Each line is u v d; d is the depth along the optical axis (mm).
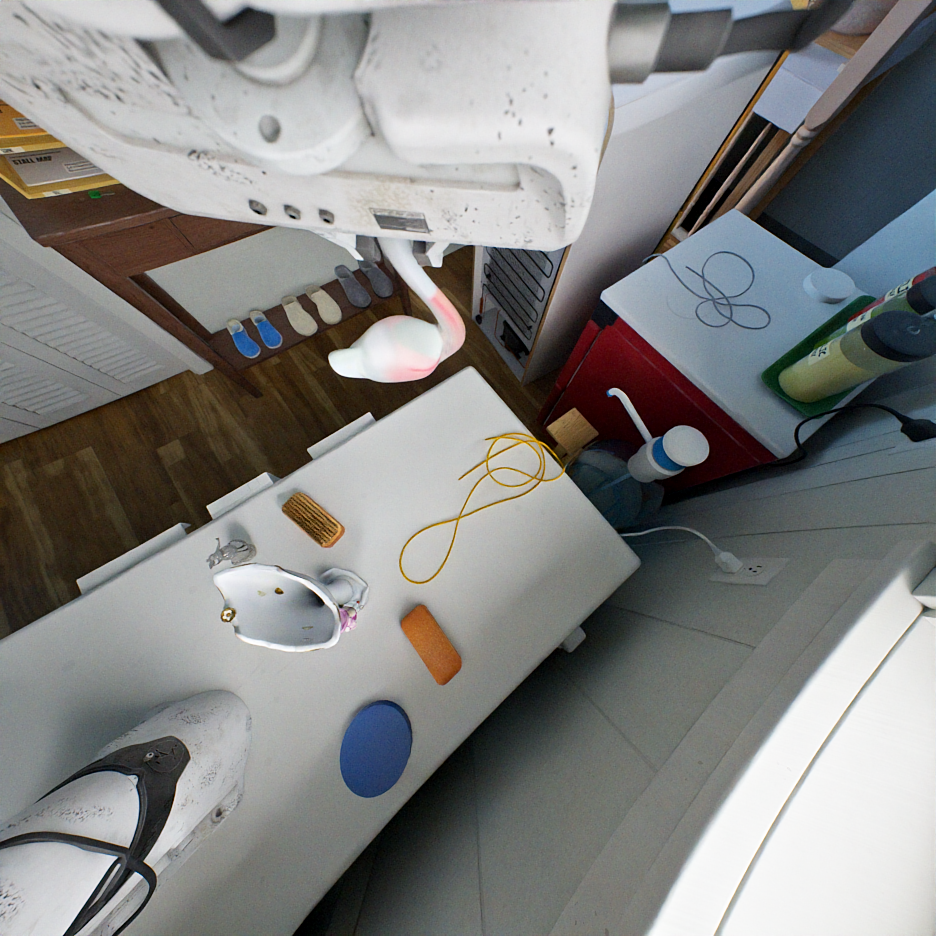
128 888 381
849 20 1575
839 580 396
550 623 557
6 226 1004
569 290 1156
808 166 2766
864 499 512
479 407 692
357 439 651
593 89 84
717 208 3309
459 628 546
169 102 99
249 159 97
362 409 1615
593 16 80
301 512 568
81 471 1438
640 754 387
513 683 525
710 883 258
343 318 1555
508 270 1338
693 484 960
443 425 673
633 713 441
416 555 582
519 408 1670
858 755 290
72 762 474
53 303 1195
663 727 394
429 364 336
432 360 336
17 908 283
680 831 276
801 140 1593
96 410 1534
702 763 321
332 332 1762
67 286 1156
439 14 79
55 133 122
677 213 1146
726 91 816
